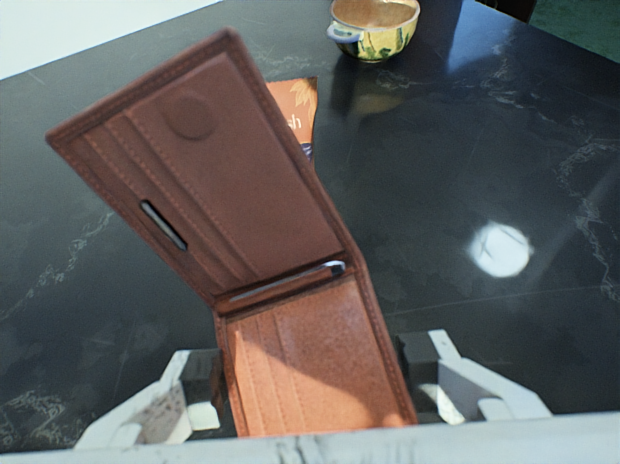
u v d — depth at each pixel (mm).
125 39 703
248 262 120
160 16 726
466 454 70
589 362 333
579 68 575
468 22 669
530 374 330
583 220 418
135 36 707
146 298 393
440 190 454
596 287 373
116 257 425
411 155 490
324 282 123
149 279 406
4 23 605
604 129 497
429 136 508
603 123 504
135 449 80
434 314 366
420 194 452
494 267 391
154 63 650
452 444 73
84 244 438
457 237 415
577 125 505
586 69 573
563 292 372
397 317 366
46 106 596
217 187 104
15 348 370
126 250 430
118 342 368
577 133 496
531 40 626
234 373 127
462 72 586
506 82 566
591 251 396
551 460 68
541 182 452
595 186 444
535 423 76
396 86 575
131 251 428
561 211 427
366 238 421
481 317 362
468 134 506
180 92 88
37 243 442
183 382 113
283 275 126
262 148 97
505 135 501
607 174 454
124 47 686
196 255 119
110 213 462
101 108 91
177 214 110
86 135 95
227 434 317
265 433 120
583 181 450
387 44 558
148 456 77
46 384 349
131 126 93
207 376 114
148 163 99
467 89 561
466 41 635
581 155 473
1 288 410
